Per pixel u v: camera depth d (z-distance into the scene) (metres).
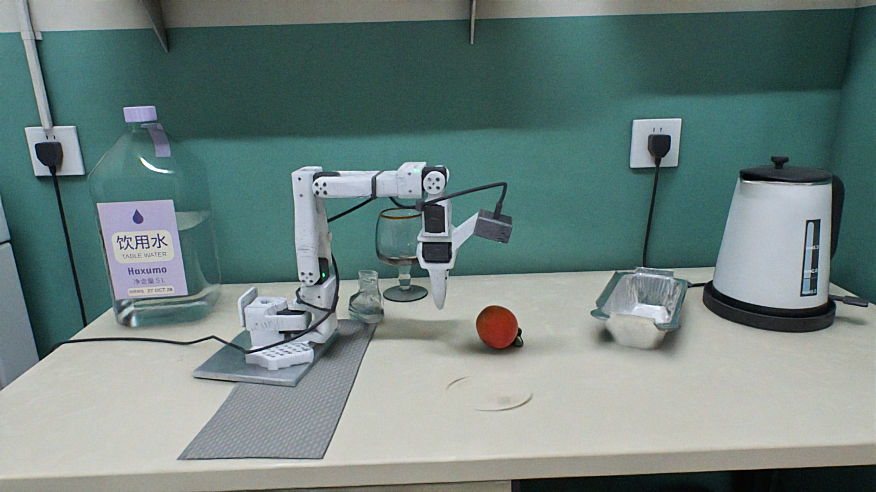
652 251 1.083
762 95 1.007
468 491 0.584
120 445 0.603
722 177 1.046
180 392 0.702
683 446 0.574
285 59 0.971
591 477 1.221
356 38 0.964
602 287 1.001
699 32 0.975
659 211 1.061
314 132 1.006
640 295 0.924
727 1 0.963
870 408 0.628
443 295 0.701
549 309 0.915
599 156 1.030
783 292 0.809
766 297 0.819
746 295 0.837
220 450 0.585
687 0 0.961
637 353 0.765
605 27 0.969
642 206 1.058
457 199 1.046
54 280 1.070
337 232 1.057
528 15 0.961
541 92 0.996
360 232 1.058
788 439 0.580
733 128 1.022
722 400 0.651
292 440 0.598
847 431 0.590
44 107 0.967
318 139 1.009
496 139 1.017
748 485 1.175
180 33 0.955
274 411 0.651
